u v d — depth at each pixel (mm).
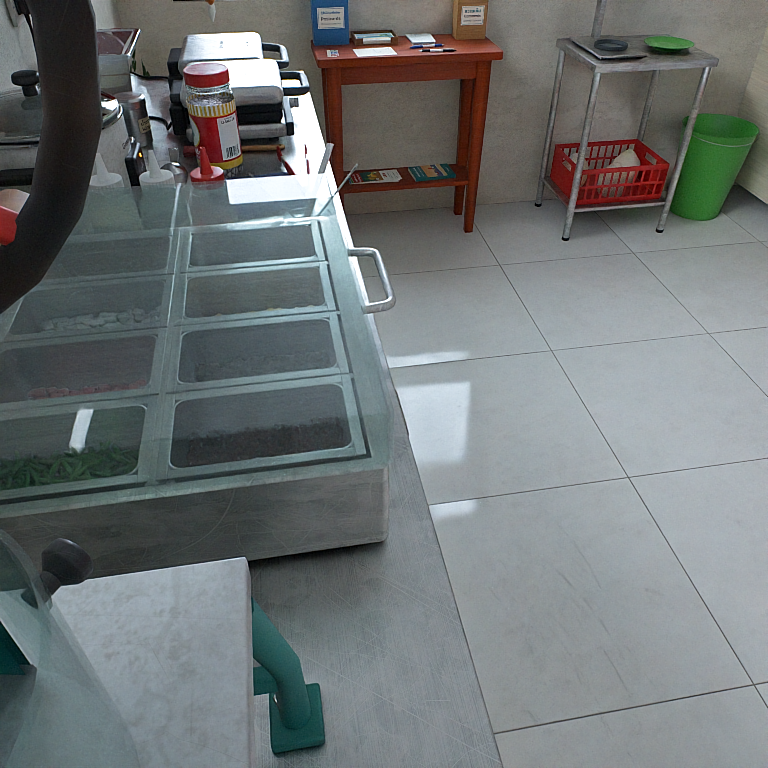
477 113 2645
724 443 1976
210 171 899
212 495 544
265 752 492
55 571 279
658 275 2712
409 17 2632
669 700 1396
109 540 557
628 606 1562
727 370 2240
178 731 298
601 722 1360
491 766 485
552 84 2902
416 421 2045
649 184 2990
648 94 2945
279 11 2539
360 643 557
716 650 1480
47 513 524
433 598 590
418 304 2543
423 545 633
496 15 2683
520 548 1687
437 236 2964
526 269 2746
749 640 1498
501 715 1370
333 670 540
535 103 2942
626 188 3000
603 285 2652
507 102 2918
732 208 3189
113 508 533
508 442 1976
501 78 2847
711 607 1561
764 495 1822
